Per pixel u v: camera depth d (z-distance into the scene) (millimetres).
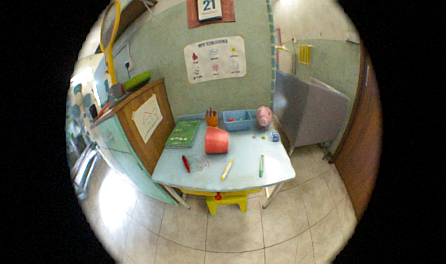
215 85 589
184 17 347
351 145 350
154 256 224
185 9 314
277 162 373
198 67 529
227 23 386
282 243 321
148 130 419
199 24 383
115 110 201
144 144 381
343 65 296
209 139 396
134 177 432
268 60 490
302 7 422
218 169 388
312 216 371
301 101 488
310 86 394
